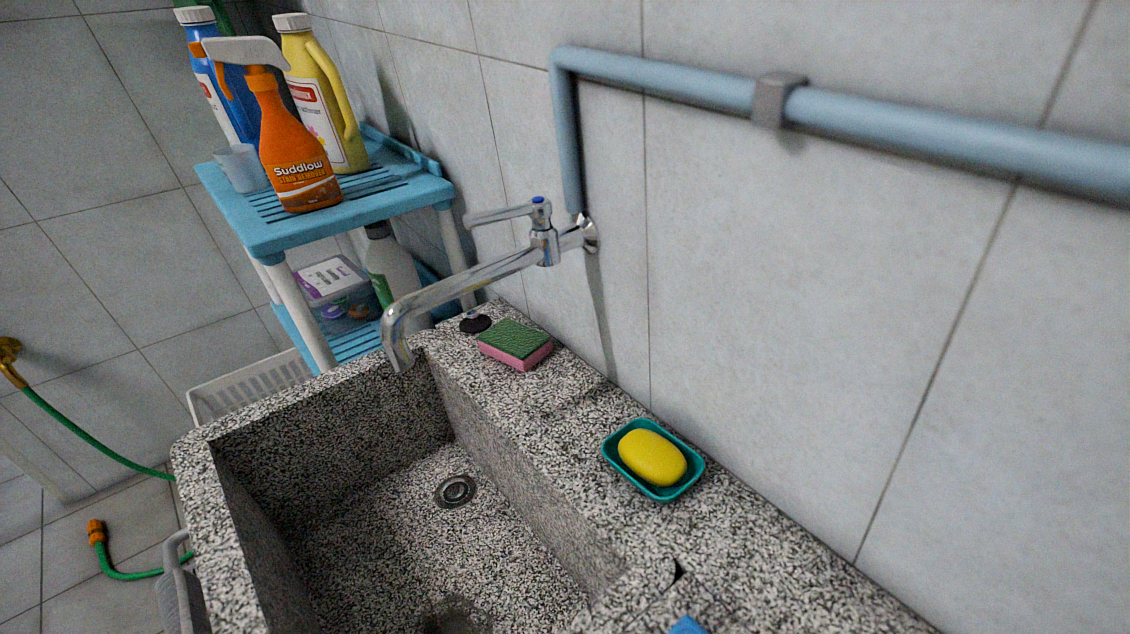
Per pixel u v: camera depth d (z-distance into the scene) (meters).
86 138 1.269
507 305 0.926
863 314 0.394
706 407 0.607
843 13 0.313
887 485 0.451
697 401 0.615
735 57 0.380
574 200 0.593
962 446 0.380
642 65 0.424
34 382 1.405
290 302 0.777
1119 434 0.301
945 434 0.386
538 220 0.573
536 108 0.600
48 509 1.573
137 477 1.658
